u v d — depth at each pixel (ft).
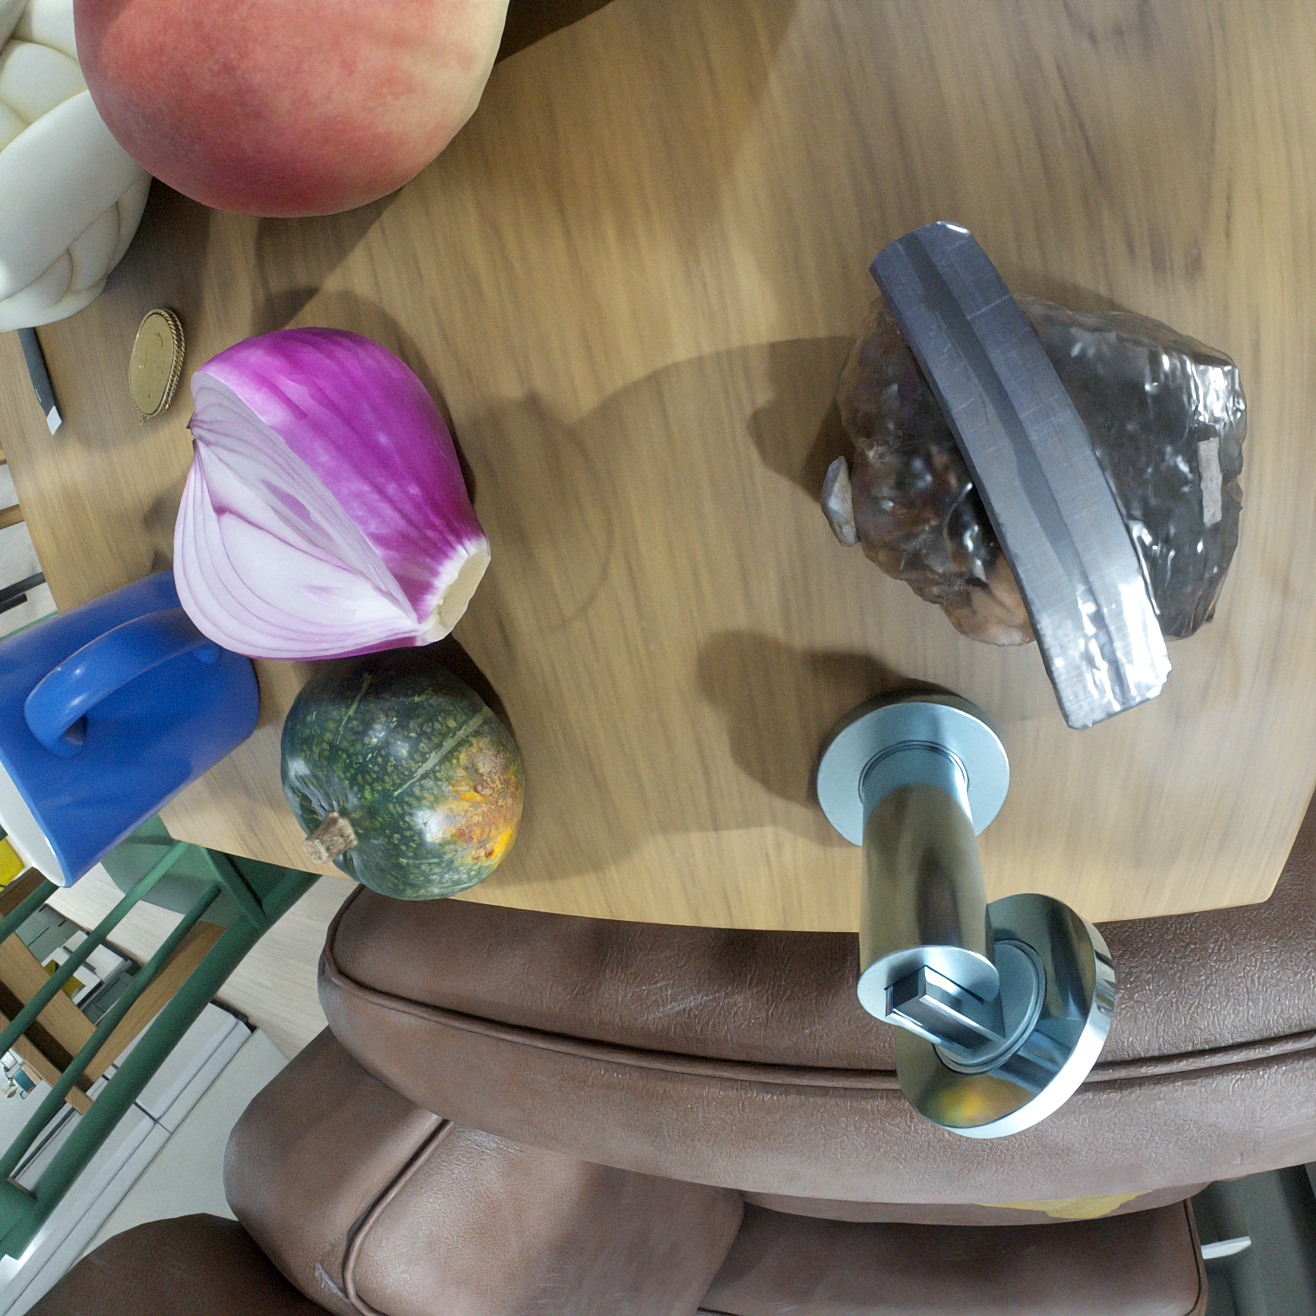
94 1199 4.051
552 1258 0.927
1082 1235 1.549
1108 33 0.226
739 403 0.404
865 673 0.466
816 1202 1.679
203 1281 0.535
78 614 0.485
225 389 0.278
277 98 0.196
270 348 0.294
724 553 0.454
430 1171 0.813
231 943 1.710
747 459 0.419
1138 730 0.424
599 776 0.578
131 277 0.466
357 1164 0.752
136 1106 5.230
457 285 0.409
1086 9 0.223
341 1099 0.864
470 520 0.378
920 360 0.255
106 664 0.389
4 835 1.053
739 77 0.303
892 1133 0.573
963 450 0.267
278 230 0.415
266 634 0.364
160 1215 4.670
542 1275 0.893
